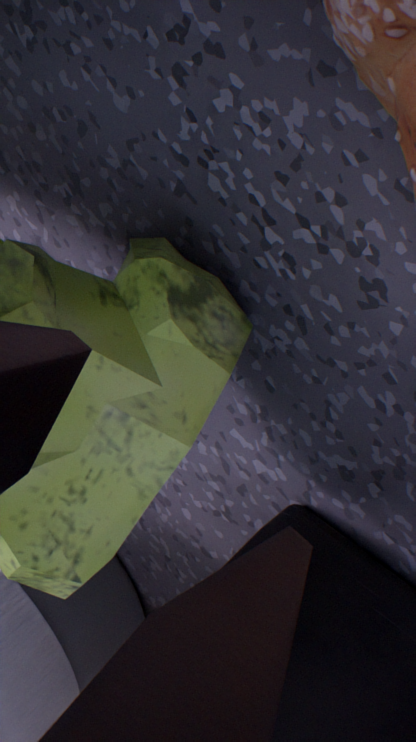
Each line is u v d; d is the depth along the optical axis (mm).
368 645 239
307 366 234
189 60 210
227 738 52
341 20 140
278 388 245
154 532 325
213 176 223
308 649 240
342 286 213
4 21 245
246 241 227
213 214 230
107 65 228
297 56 190
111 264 267
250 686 55
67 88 242
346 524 253
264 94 201
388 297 206
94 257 270
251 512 280
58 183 264
